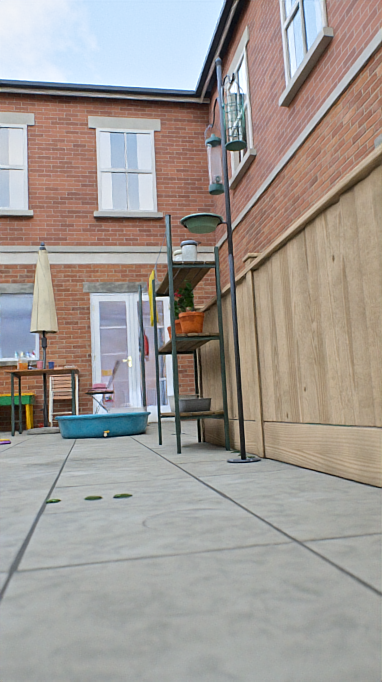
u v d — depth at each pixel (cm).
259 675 46.6
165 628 57.3
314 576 71.7
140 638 55.2
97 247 863.5
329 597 63.9
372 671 46.3
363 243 141.5
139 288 751.7
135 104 909.5
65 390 812.0
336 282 157.4
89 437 467.6
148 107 913.0
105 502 138.4
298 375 187.6
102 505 134.3
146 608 63.3
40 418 816.3
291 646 51.7
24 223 849.9
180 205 900.6
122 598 67.1
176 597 66.4
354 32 428.7
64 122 883.0
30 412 800.7
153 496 144.0
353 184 146.9
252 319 233.6
